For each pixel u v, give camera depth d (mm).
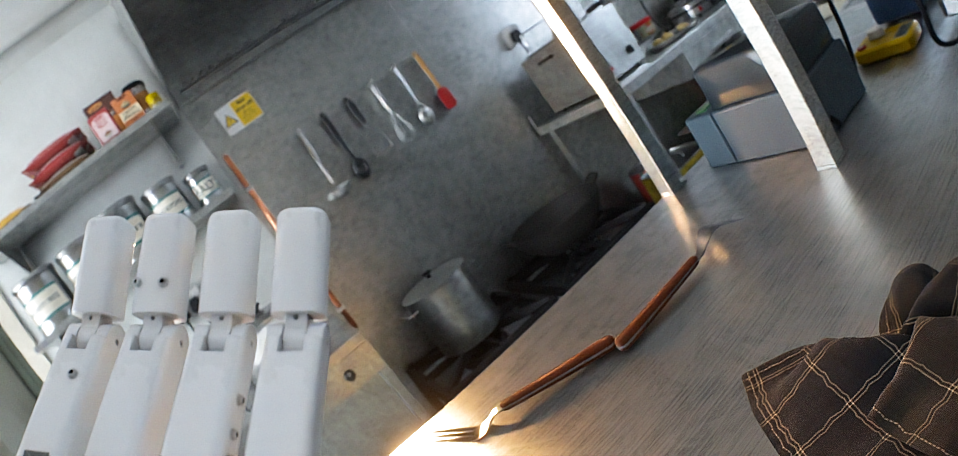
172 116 1831
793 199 508
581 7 2527
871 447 230
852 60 590
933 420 205
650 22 2557
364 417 1573
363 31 2219
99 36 1836
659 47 2143
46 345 1534
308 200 2117
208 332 136
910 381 228
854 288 347
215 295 138
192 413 117
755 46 488
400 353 2220
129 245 148
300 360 129
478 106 2388
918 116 457
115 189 1854
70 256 1608
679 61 2059
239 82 2034
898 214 373
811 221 455
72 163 1630
